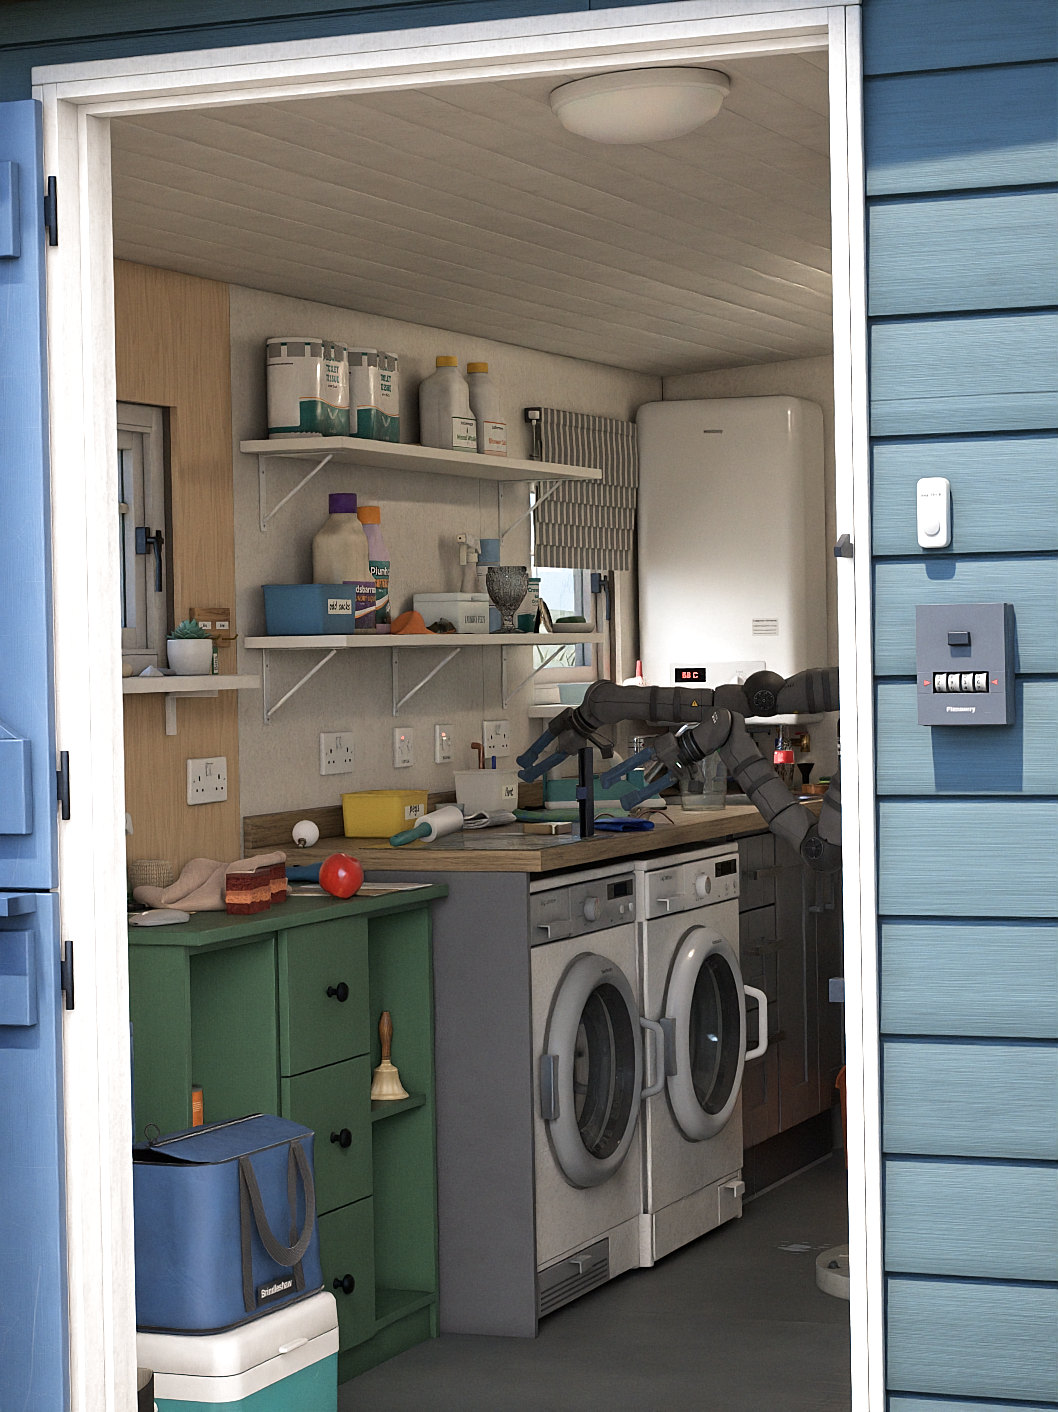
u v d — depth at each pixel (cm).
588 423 769.4
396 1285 589.0
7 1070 362.8
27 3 364.2
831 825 606.4
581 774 617.4
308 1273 459.0
